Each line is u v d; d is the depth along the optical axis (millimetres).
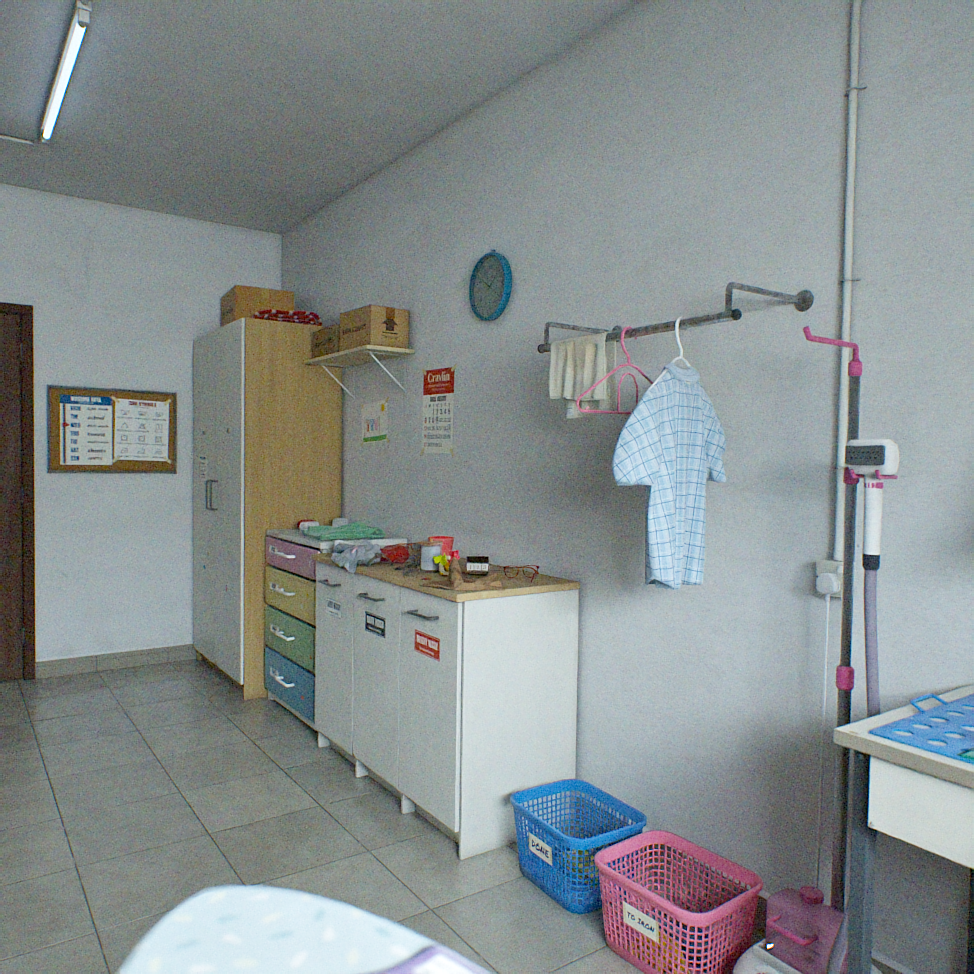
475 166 3279
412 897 2286
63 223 4450
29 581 4413
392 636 2838
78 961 1974
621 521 2588
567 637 2723
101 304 4577
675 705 2403
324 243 4587
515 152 3049
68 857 2483
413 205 3714
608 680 2646
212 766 3231
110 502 4647
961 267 1716
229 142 3668
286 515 4214
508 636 2576
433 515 3587
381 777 2922
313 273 4728
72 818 2749
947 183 1738
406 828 2714
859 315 1908
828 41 1968
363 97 3191
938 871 1767
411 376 3745
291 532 3968
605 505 2650
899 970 1833
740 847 2210
